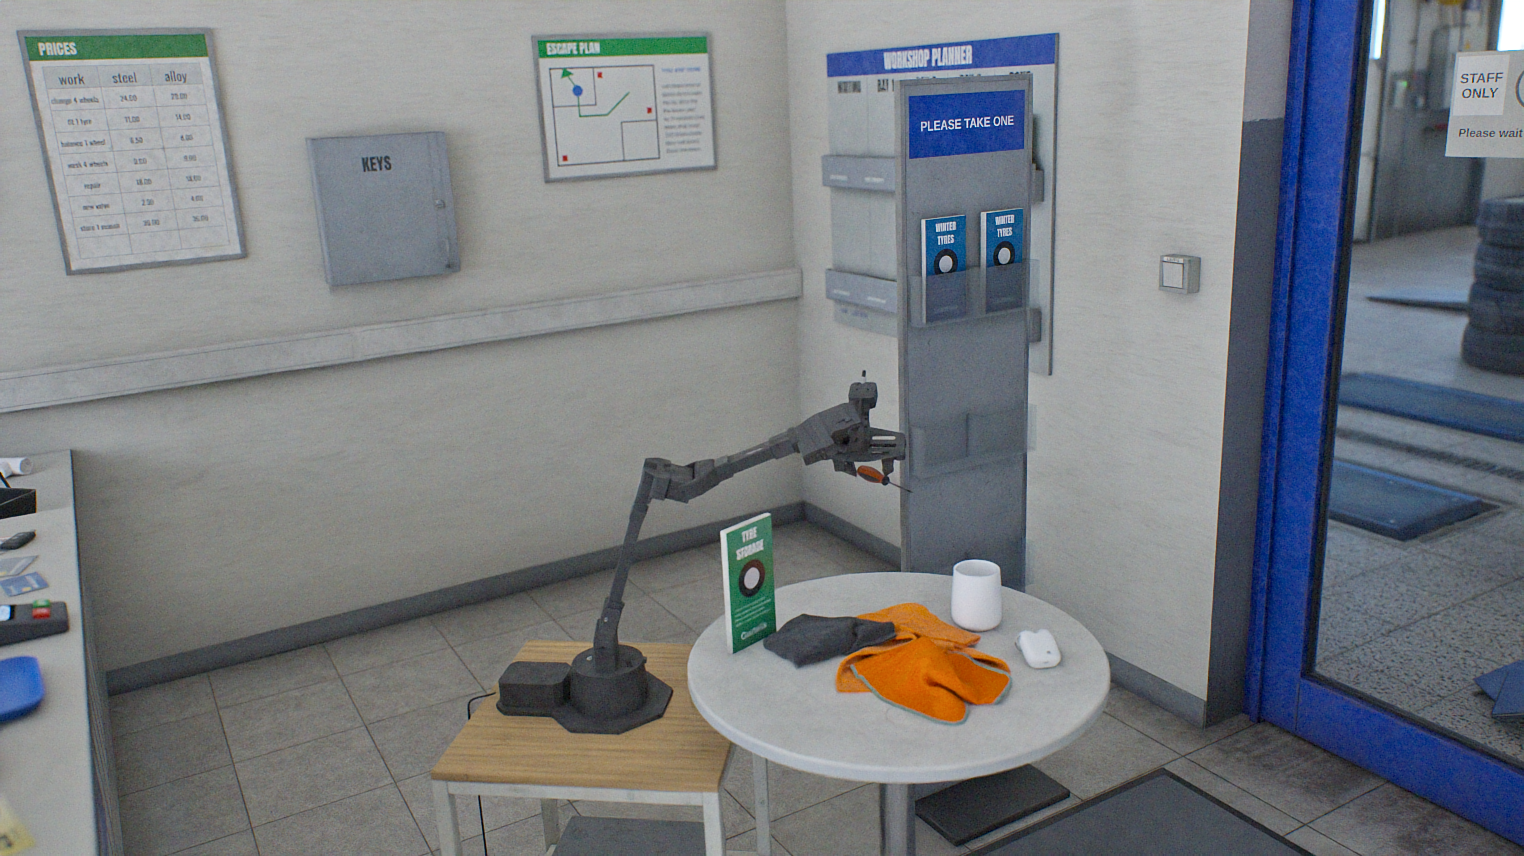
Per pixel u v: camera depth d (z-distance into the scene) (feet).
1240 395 9.170
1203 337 9.156
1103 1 9.437
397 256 11.491
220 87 10.708
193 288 10.940
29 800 4.151
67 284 10.429
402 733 10.376
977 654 5.918
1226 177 8.726
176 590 11.416
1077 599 10.907
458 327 12.104
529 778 6.075
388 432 12.129
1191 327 9.239
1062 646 6.167
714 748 6.242
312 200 11.298
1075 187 10.041
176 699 11.182
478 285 12.282
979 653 5.950
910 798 6.326
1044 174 10.262
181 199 10.698
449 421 12.429
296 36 10.934
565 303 12.635
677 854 7.208
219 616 11.668
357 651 11.985
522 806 9.217
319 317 11.553
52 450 10.640
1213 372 9.132
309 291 11.456
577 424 13.176
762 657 6.203
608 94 12.513
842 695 5.777
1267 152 8.739
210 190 10.801
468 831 8.935
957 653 5.895
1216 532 9.376
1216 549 9.420
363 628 12.399
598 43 12.343
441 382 12.299
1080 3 9.646
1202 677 9.764
